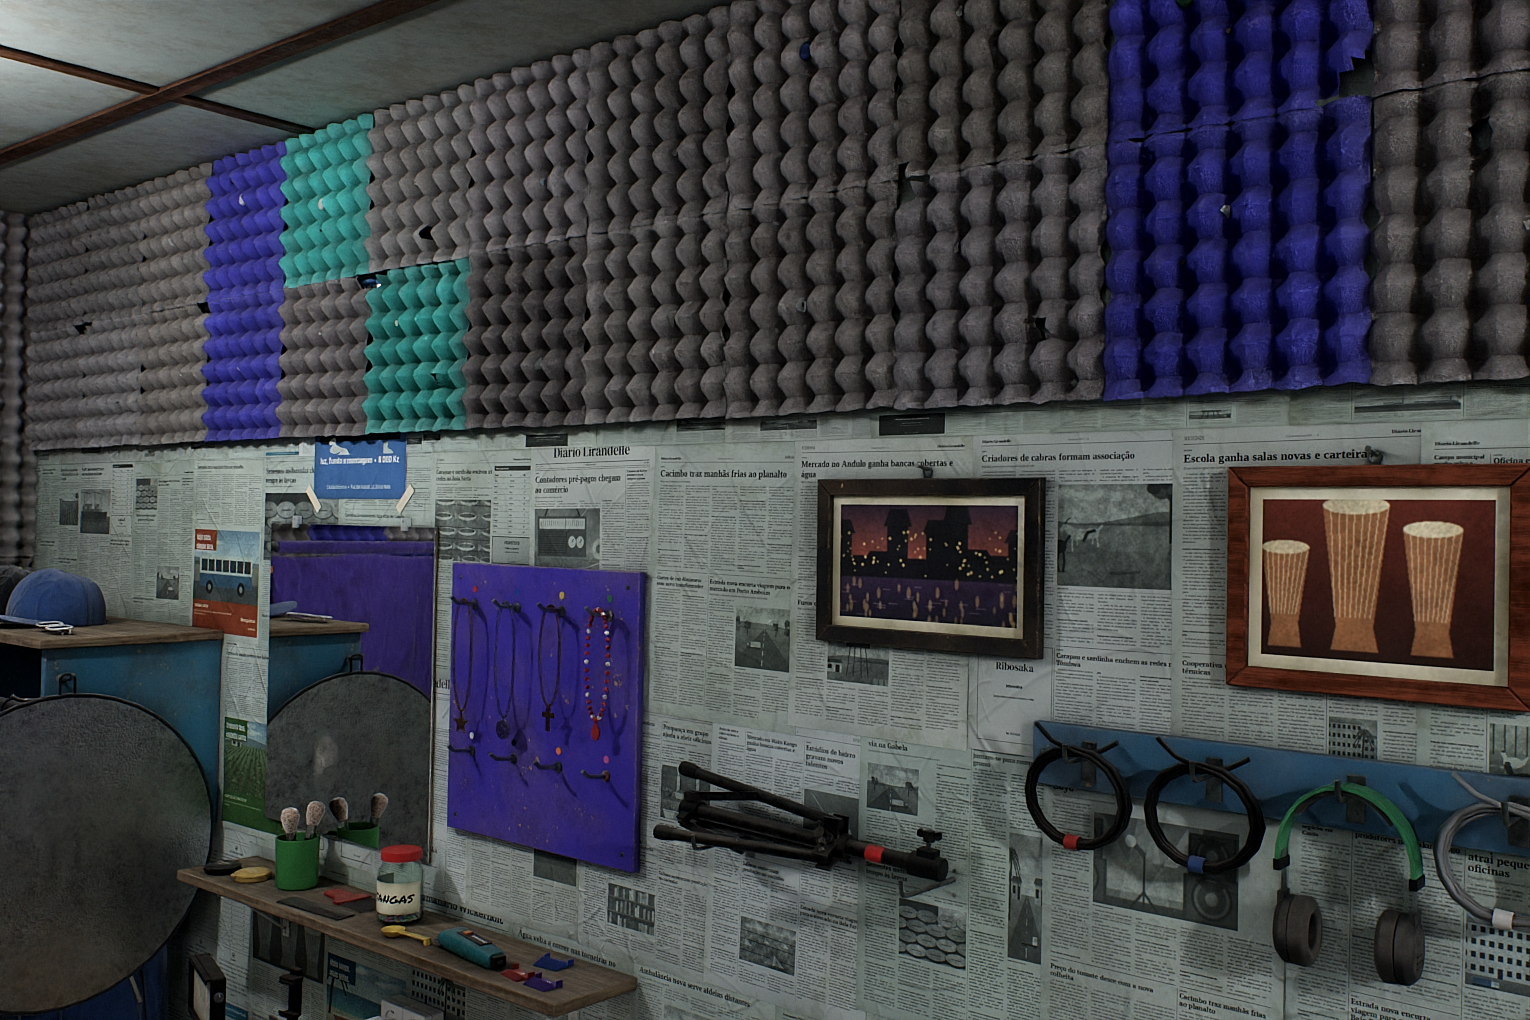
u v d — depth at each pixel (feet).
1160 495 5.150
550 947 7.280
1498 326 4.290
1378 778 4.586
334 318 8.559
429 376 7.900
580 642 7.106
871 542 5.968
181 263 9.759
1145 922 5.150
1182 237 5.070
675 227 6.688
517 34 6.960
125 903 8.905
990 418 5.622
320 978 8.658
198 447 9.766
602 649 6.999
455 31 6.935
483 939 7.061
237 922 9.304
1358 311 4.630
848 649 6.061
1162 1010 5.099
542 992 6.599
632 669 6.857
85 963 8.713
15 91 8.076
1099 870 5.272
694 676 6.649
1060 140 5.356
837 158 6.037
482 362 7.613
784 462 6.321
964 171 5.613
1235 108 4.978
